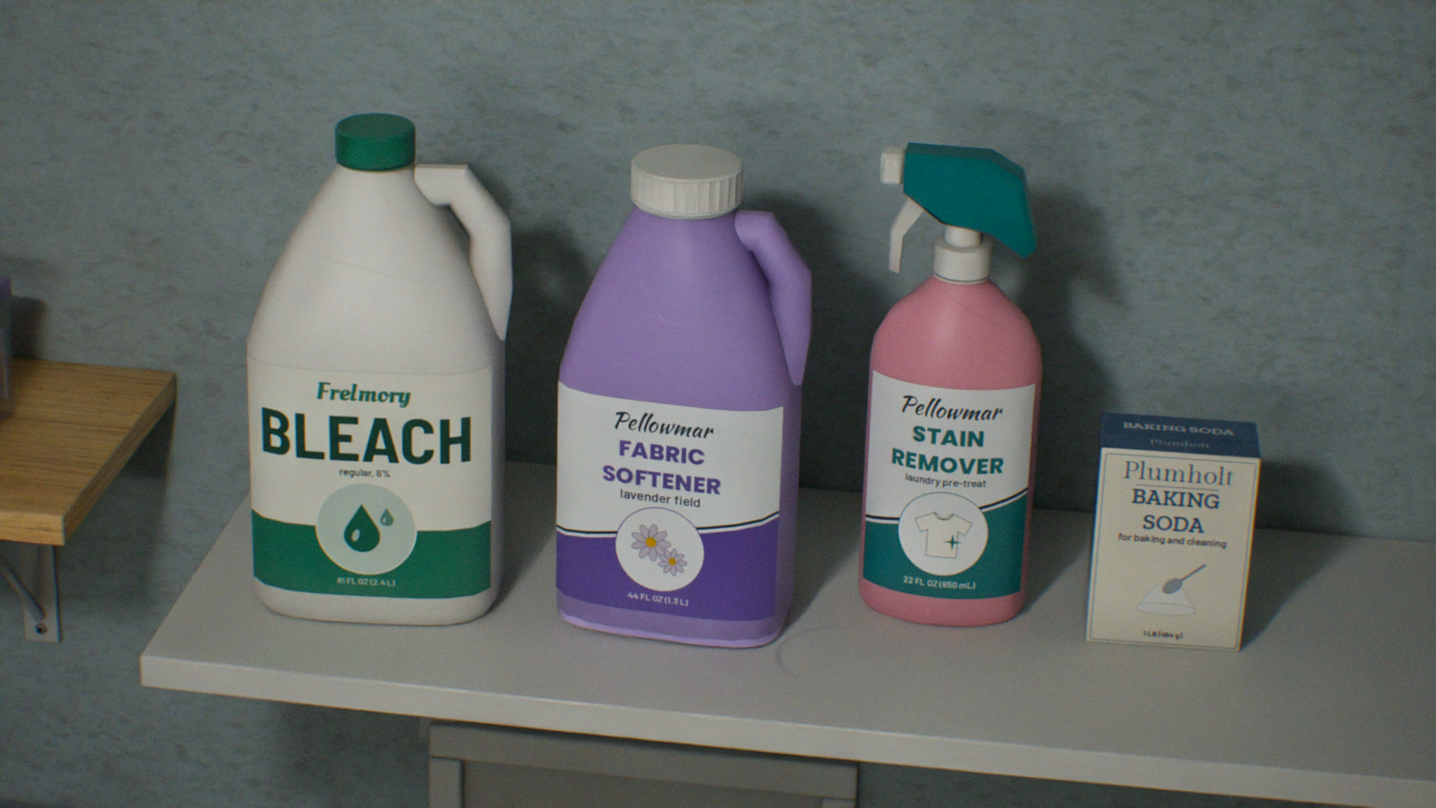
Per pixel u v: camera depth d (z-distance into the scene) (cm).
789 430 174.8
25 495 184.3
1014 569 180.6
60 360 203.1
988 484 177.8
